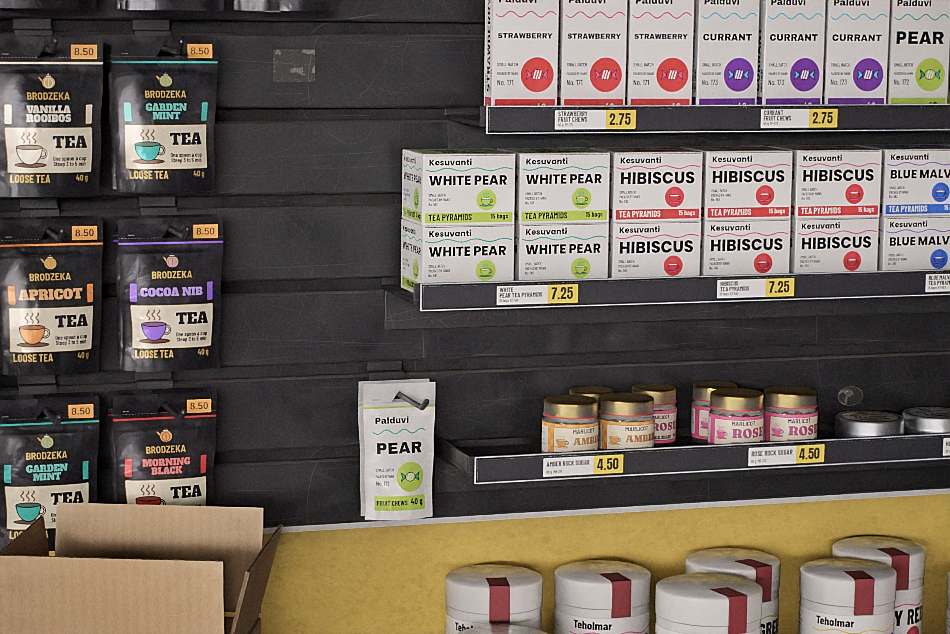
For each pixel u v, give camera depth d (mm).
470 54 2192
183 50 2056
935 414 2314
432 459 2186
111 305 2121
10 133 1990
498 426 2248
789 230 2223
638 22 2149
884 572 2211
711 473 2317
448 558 2271
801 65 2203
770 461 2217
